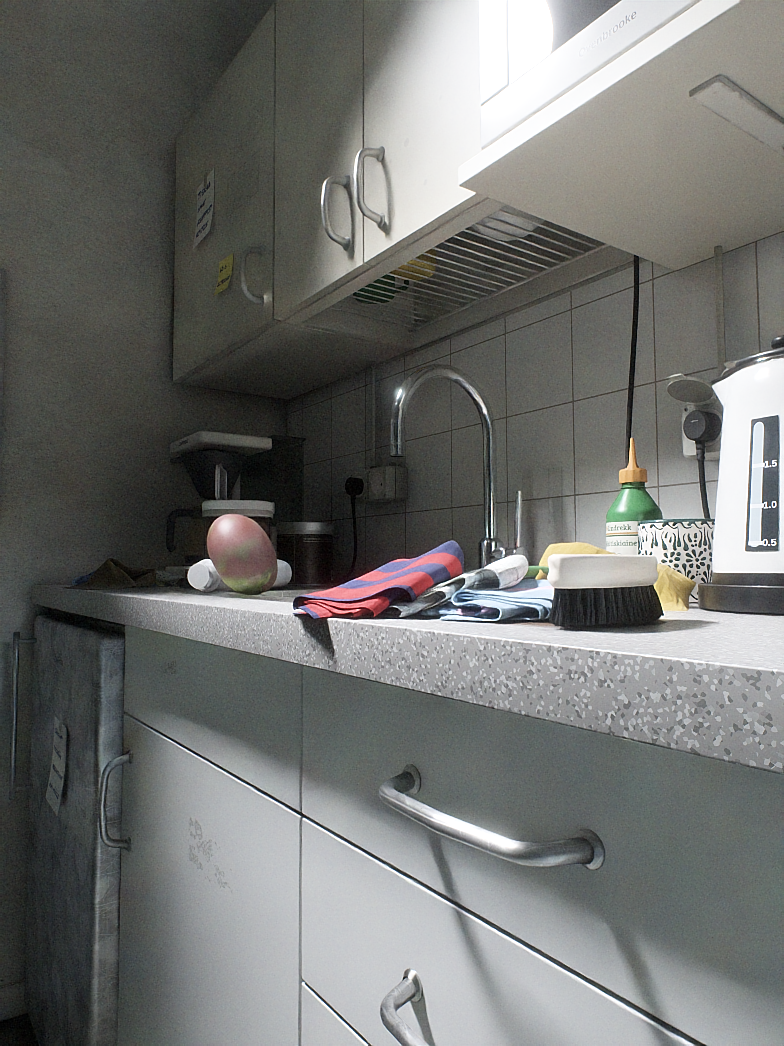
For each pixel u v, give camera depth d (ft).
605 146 2.342
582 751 1.320
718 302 3.061
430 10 3.196
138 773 3.464
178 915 2.967
